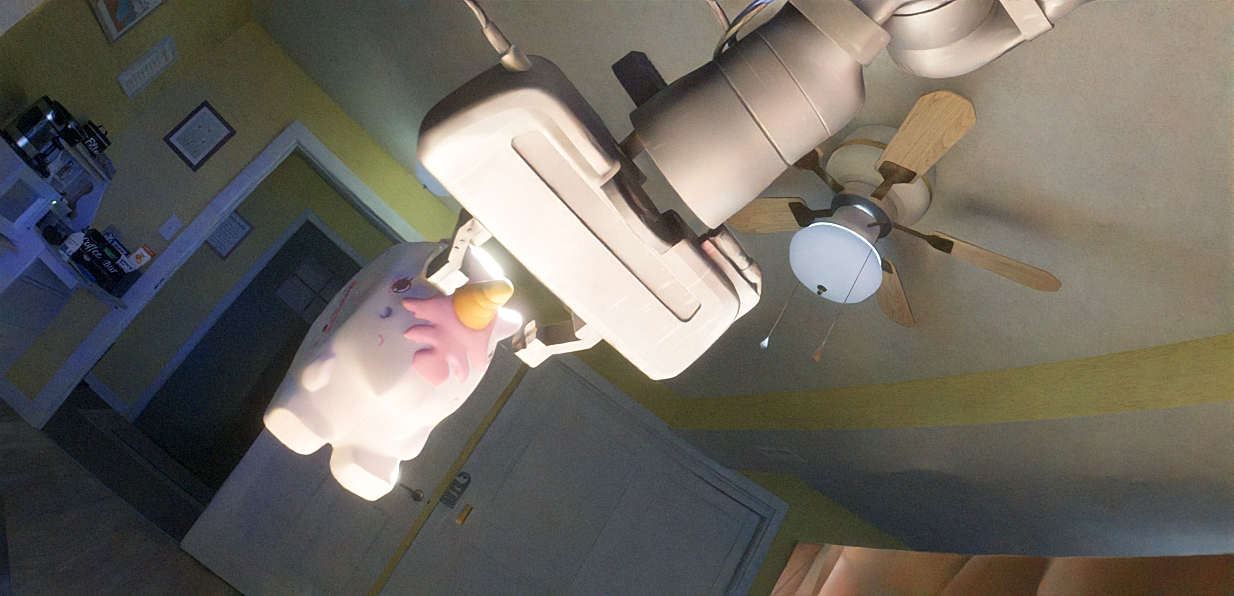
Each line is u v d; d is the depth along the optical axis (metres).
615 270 0.360
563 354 4.047
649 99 0.363
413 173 3.691
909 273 2.408
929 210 2.131
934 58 0.400
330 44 3.006
